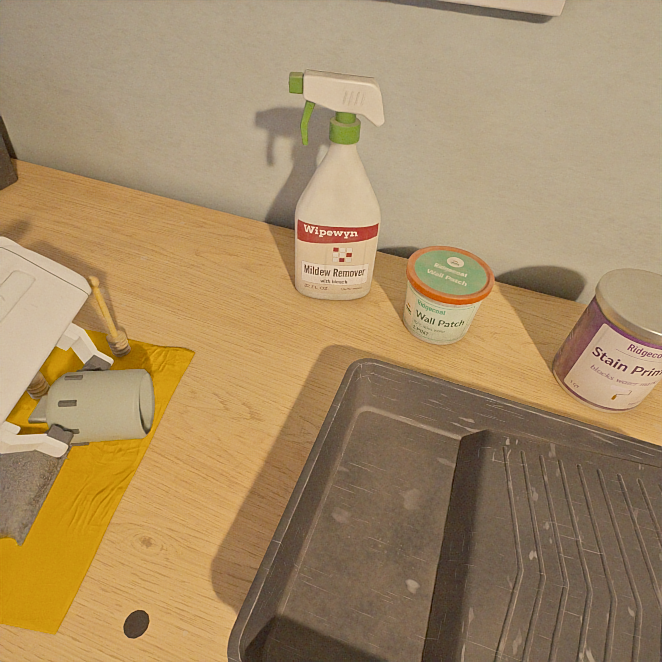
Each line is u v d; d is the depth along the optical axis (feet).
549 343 1.883
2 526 1.170
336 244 1.768
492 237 2.076
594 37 1.486
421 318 1.764
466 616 1.075
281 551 1.066
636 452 1.321
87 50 2.145
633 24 1.433
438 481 1.403
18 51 2.280
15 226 2.240
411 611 1.147
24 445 1.041
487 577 1.132
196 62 2.002
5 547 1.201
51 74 2.304
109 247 2.165
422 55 1.688
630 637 1.019
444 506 1.348
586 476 1.309
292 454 1.449
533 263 2.092
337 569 1.206
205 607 1.134
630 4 1.405
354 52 1.760
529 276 2.144
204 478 1.374
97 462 1.386
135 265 2.080
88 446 1.422
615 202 1.799
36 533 1.231
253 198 2.390
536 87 1.633
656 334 1.358
